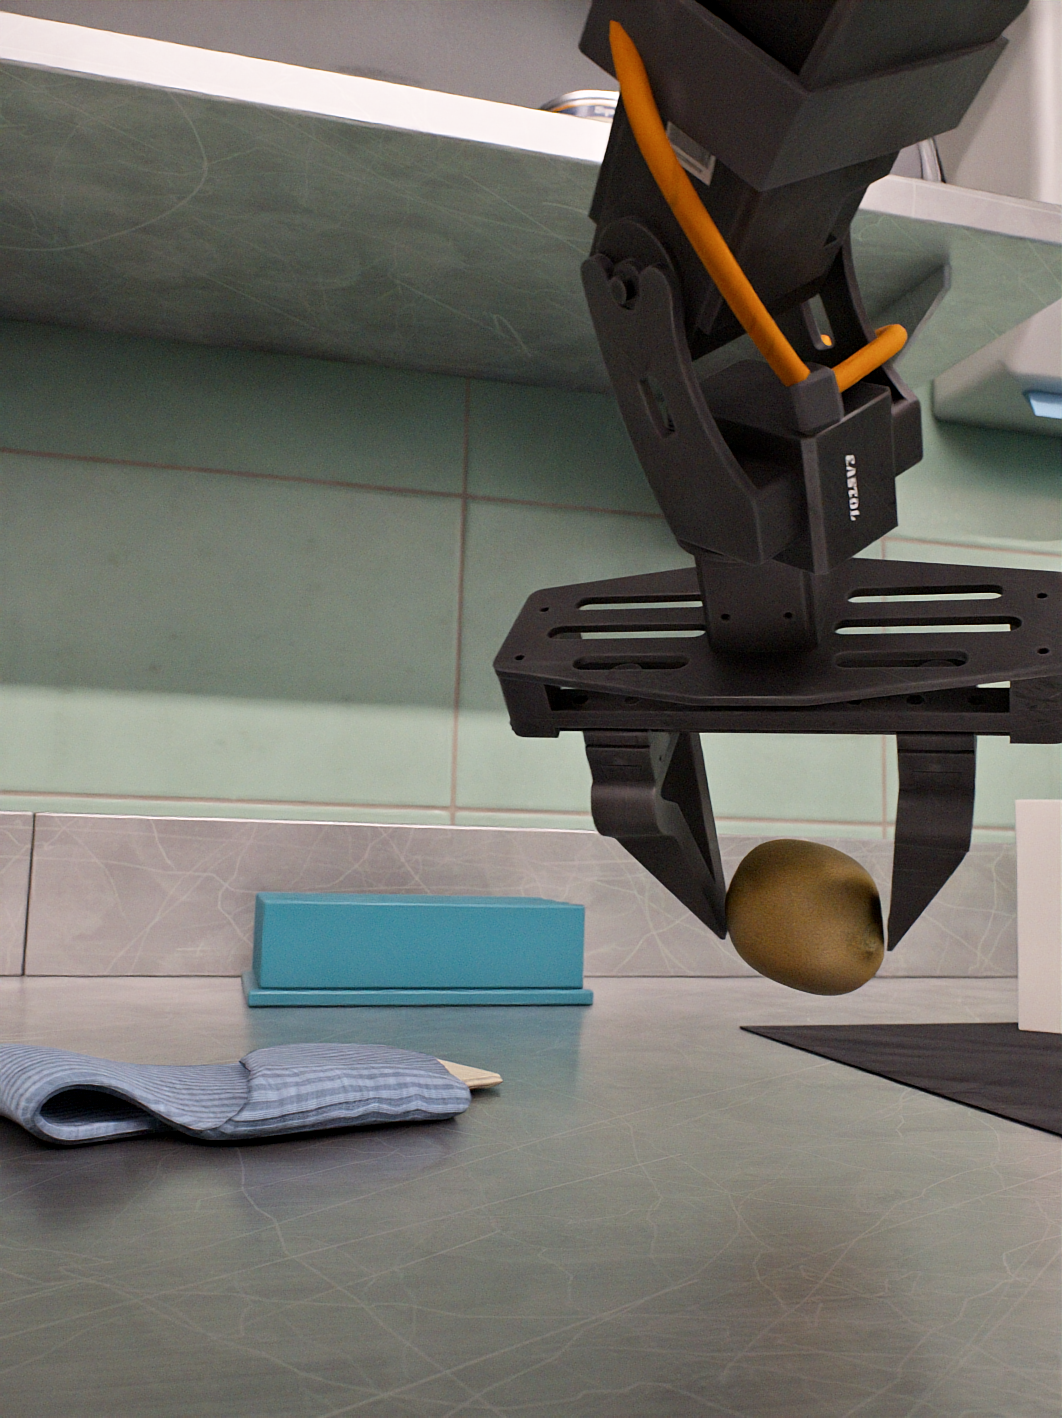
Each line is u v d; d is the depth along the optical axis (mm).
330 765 755
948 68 232
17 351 734
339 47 805
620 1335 201
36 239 631
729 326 270
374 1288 219
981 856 837
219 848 710
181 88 504
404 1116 339
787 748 834
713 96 220
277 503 764
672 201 230
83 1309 205
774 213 236
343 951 594
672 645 334
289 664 755
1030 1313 216
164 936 698
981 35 235
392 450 786
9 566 720
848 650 315
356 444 780
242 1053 455
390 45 814
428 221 602
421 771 769
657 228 253
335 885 725
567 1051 480
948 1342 202
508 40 836
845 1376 188
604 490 820
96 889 691
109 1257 231
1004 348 805
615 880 769
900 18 211
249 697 747
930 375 776
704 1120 364
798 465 267
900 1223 267
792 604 311
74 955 685
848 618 326
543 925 620
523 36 839
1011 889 840
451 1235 250
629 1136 341
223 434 760
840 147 230
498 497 801
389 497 782
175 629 740
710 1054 483
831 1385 184
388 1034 510
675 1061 464
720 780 820
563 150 544
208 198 586
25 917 681
